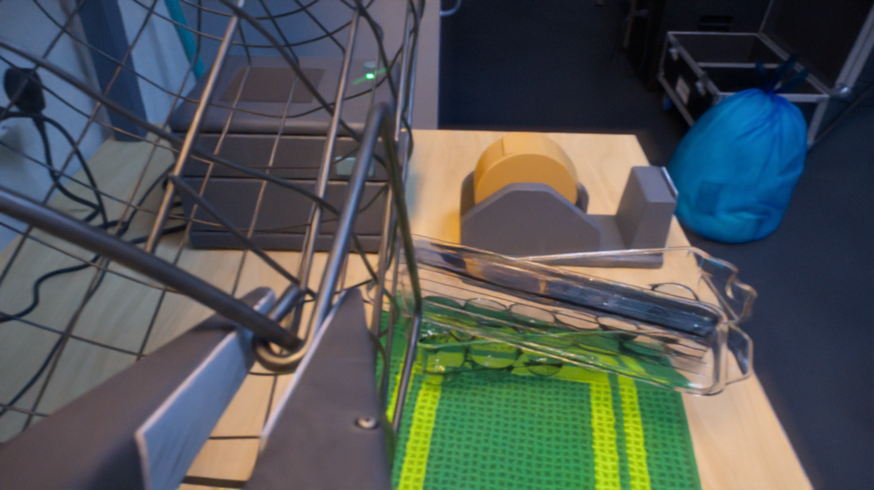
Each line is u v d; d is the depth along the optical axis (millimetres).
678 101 2973
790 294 2120
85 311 685
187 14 1300
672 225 833
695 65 2793
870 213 2520
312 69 794
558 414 581
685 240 806
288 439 94
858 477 1571
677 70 2999
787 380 1818
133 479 97
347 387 111
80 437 95
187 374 118
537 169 713
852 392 1787
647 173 764
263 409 584
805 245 2342
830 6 2687
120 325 669
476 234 738
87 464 88
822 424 1697
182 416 112
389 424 193
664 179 755
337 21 1300
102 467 90
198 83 754
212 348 130
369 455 90
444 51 3904
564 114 3210
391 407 585
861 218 2491
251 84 753
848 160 2865
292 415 101
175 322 674
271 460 89
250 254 770
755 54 3120
